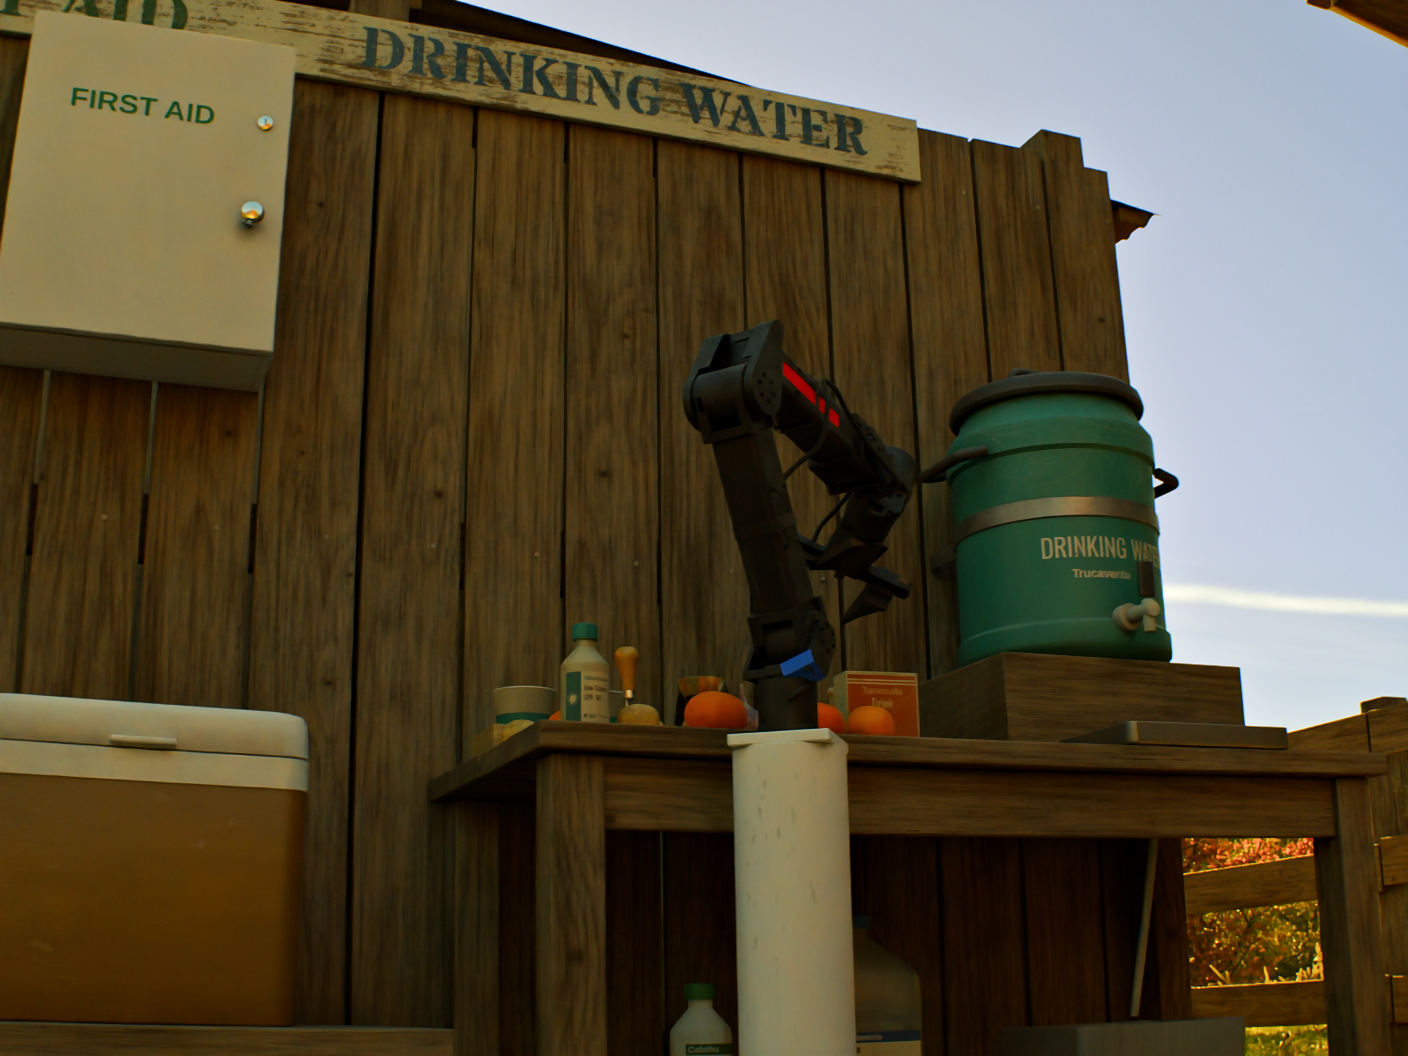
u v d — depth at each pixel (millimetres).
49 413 2166
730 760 1881
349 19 2467
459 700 3378
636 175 2603
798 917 1617
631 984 2264
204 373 2206
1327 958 2159
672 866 2332
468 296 3618
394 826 2201
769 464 1732
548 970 1734
